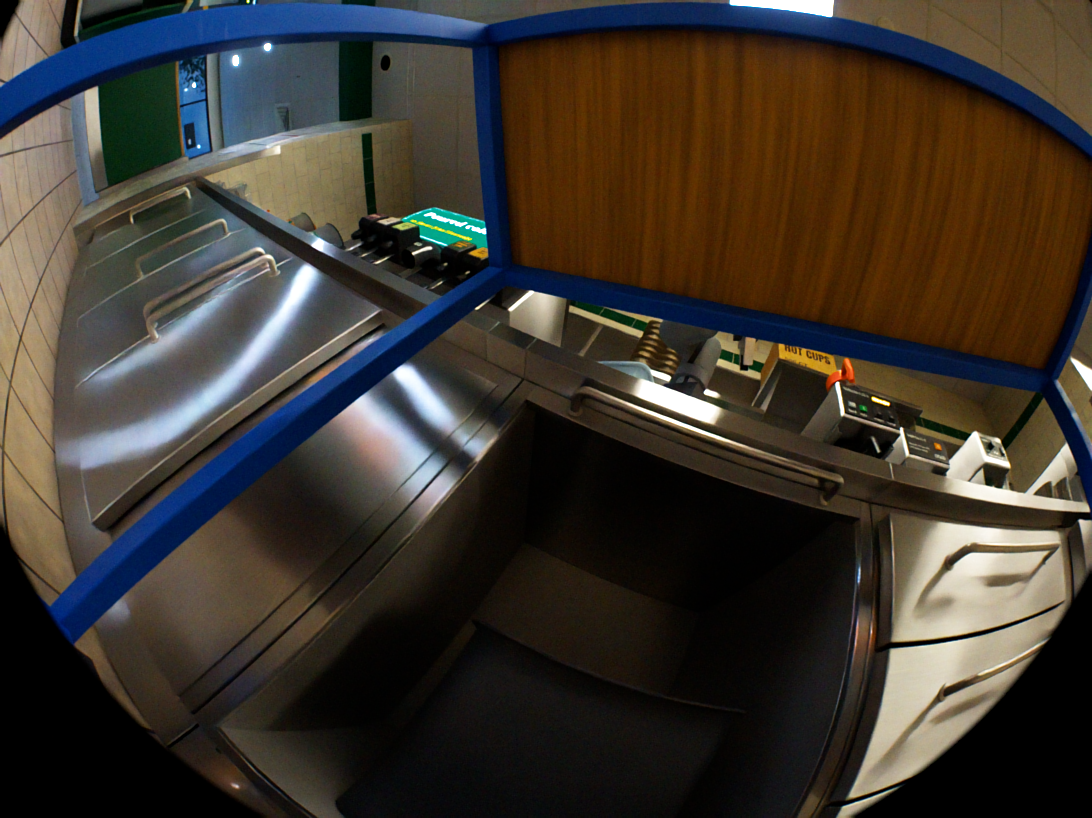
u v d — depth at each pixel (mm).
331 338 556
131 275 584
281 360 489
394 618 345
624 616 727
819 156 311
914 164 255
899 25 1067
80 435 194
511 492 641
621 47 361
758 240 381
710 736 156
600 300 481
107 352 355
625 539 680
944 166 234
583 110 414
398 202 3048
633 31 347
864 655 169
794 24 248
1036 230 168
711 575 615
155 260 670
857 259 328
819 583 351
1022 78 629
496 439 494
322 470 382
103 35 58
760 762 122
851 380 877
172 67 1251
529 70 421
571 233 492
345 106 2770
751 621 460
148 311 445
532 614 723
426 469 422
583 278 504
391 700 388
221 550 234
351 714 257
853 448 724
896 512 342
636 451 492
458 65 2436
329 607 237
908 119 241
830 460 392
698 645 585
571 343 1876
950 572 190
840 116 282
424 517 365
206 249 760
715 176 377
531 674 241
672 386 718
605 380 521
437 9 2298
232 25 148
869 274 326
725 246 403
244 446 224
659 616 722
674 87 356
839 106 279
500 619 701
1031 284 188
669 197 412
